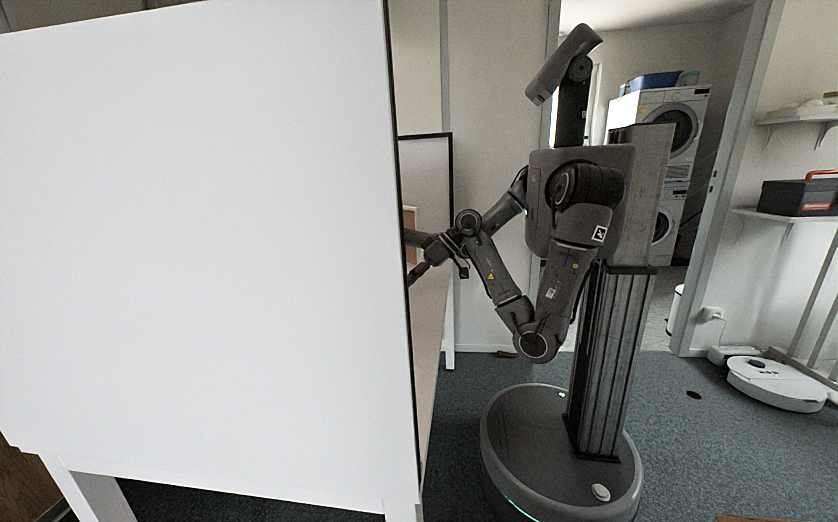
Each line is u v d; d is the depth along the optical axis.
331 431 0.371
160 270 0.331
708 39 2.985
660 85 2.708
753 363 1.559
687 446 1.244
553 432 1.052
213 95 0.260
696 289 1.644
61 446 0.475
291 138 0.261
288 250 0.298
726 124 1.451
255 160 0.273
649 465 1.177
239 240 0.303
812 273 1.562
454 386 1.647
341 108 0.247
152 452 0.443
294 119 0.256
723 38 2.930
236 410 0.385
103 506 0.579
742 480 1.106
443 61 1.431
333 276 0.300
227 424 0.397
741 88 1.367
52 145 0.300
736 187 1.474
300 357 0.340
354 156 0.258
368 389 0.340
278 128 0.260
